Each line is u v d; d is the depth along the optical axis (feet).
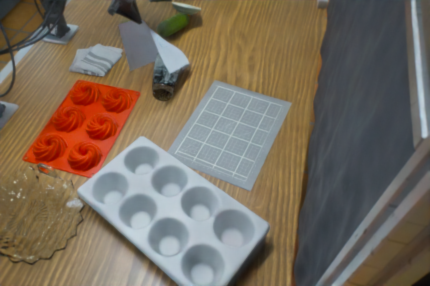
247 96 3.328
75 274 2.435
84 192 2.599
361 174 1.364
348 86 1.995
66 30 3.966
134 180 2.637
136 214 2.657
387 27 1.431
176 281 2.205
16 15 8.597
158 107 3.314
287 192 2.721
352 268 0.801
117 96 3.361
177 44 3.849
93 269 2.448
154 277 2.394
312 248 1.973
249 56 3.671
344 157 1.671
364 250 0.747
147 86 3.488
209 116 3.206
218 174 2.837
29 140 3.154
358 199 1.352
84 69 3.585
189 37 3.909
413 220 0.590
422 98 0.637
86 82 3.436
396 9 1.370
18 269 2.478
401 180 0.636
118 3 2.962
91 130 3.085
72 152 2.945
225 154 2.949
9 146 3.125
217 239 2.338
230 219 2.506
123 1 2.953
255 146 2.982
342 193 1.554
